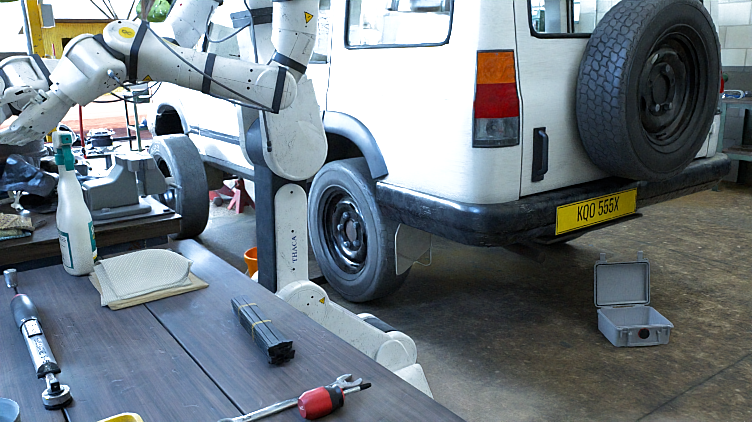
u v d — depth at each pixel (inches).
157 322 37.61
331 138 133.32
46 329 37.04
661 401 88.61
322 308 63.39
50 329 37.02
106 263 44.28
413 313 120.61
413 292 131.10
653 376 95.35
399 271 111.82
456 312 120.54
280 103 50.25
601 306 111.71
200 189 162.82
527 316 117.88
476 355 103.39
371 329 67.51
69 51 45.94
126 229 53.59
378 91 104.92
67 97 46.13
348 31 113.34
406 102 98.62
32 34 100.64
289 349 32.05
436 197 95.09
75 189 45.51
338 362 32.16
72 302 41.06
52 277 45.90
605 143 92.43
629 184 103.38
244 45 57.79
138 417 25.24
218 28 195.84
